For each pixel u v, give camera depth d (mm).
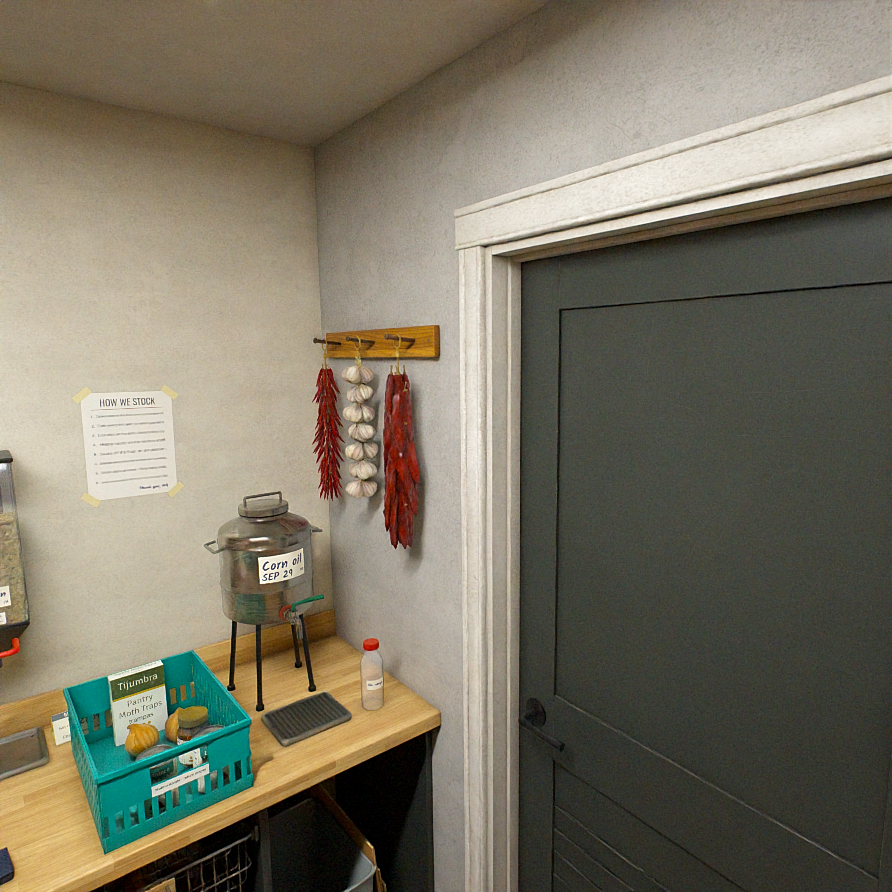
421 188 1448
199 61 1300
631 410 1151
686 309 1043
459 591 1490
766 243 923
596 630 1273
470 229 1303
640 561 1169
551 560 1344
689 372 1051
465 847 1552
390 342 1580
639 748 1207
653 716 1182
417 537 1612
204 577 1785
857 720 897
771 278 922
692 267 1019
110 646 1650
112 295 1563
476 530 1393
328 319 1881
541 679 1408
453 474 1461
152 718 1515
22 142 1417
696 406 1047
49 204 1462
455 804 1597
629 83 988
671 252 1046
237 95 1472
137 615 1683
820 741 941
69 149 1474
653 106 959
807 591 934
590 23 1035
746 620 1015
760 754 1019
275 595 1584
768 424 955
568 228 1115
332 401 1774
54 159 1458
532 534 1383
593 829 1337
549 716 1399
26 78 1368
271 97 1486
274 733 1496
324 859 1875
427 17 1143
